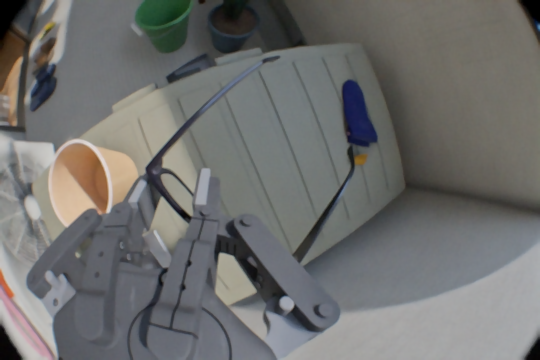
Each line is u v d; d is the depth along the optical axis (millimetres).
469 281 214
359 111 415
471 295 184
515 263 134
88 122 616
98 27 508
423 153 559
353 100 408
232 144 337
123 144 269
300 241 406
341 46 392
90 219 61
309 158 390
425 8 261
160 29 480
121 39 598
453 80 330
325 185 410
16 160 213
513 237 181
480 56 203
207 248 62
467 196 423
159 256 299
